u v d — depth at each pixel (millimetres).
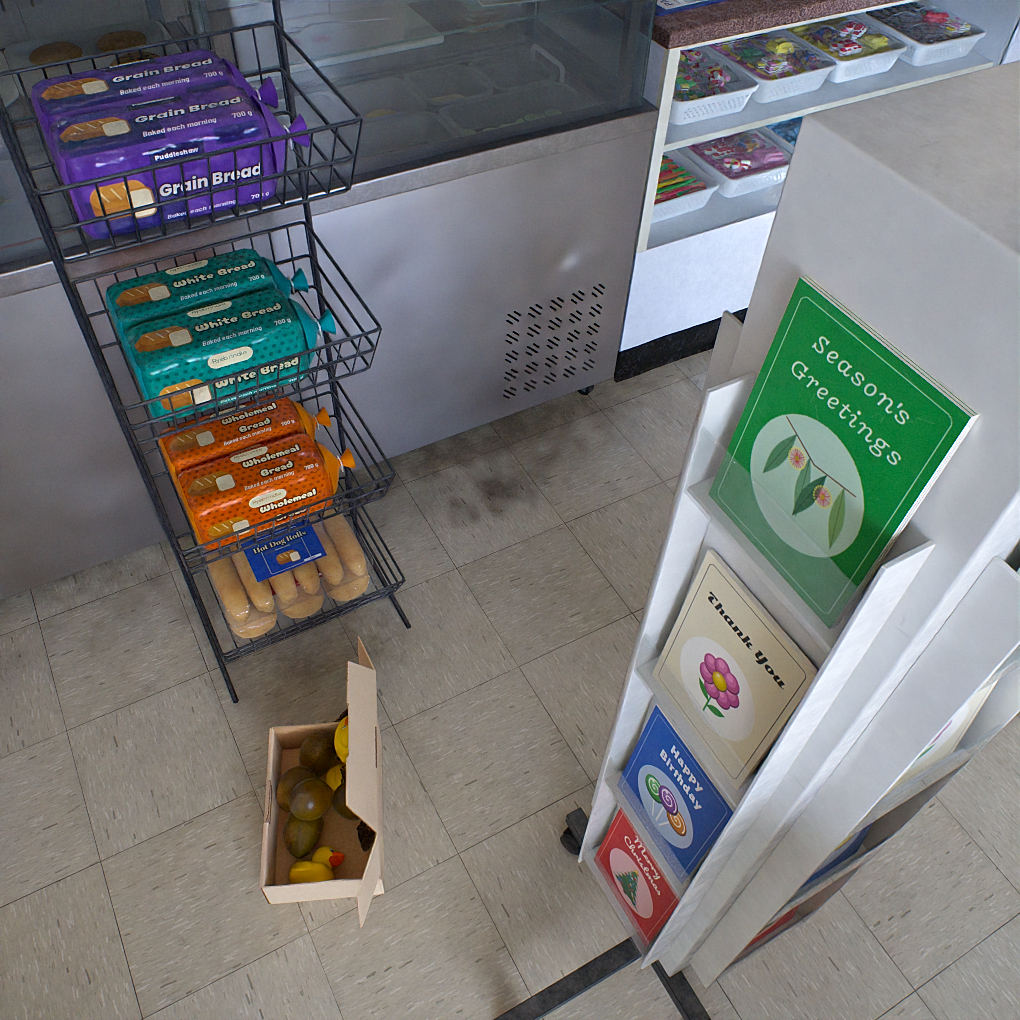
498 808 1747
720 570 680
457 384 2185
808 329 500
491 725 1860
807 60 2227
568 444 2392
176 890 1628
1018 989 1558
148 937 1574
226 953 1562
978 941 1609
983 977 1570
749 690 690
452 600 2059
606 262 2144
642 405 2499
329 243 1729
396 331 1971
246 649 1768
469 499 2257
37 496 1804
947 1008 1536
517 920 1614
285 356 1364
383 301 1896
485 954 1575
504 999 1529
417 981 1543
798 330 506
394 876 1657
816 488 529
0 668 1909
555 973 1558
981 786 1803
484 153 1745
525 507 2246
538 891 1648
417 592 2070
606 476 2322
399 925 1602
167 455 1599
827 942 1603
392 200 1732
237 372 1247
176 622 1998
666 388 2547
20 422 1669
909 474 467
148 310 1349
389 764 1799
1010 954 1596
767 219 2385
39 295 1517
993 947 1603
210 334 1311
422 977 1548
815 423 515
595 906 1633
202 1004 1509
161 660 1935
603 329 2311
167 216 1122
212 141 1083
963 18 2465
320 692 1898
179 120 1075
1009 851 1718
